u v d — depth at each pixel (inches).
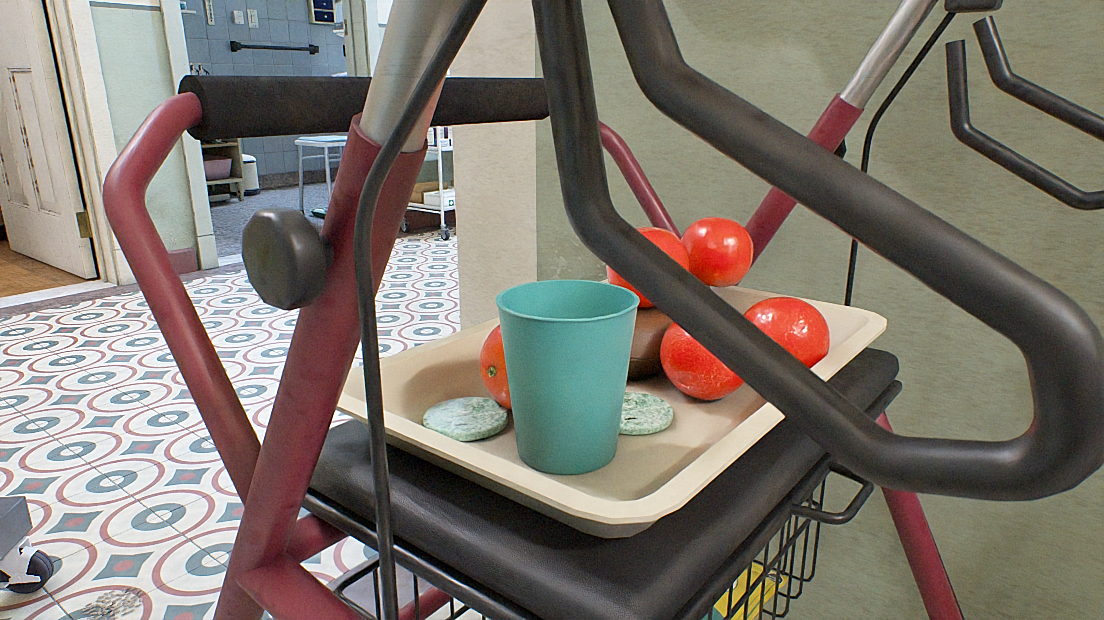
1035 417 5.46
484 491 14.30
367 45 137.90
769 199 24.33
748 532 14.02
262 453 12.54
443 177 159.32
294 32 210.93
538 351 13.61
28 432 65.40
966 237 5.46
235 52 198.88
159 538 50.23
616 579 11.78
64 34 102.25
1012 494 5.52
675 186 31.65
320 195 199.97
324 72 220.63
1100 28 21.73
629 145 32.61
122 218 14.44
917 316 26.73
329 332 10.61
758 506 14.27
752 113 6.19
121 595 44.58
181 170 116.13
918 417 27.55
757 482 14.70
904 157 25.77
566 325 13.27
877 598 30.29
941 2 24.03
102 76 104.72
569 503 11.74
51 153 110.63
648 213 27.49
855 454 6.18
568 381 13.73
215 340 88.34
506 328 14.02
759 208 24.73
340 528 15.21
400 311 99.38
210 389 13.94
